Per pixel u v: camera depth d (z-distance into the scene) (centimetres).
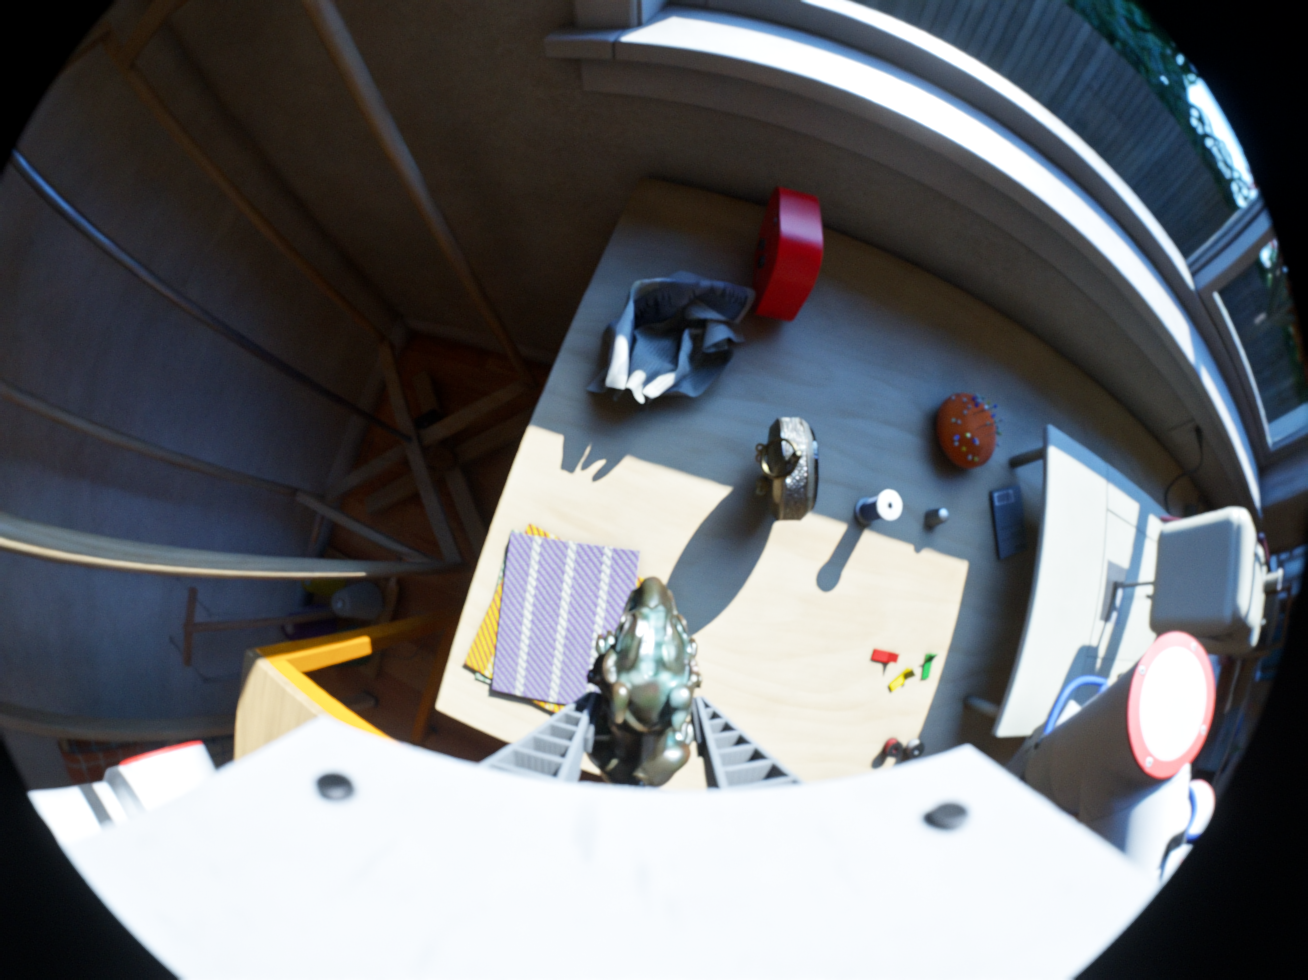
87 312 24.1
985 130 23.1
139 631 42.1
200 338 53.1
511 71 33.7
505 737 31.6
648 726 10.8
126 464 40.1
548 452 37.4
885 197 36.0
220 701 65.7
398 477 114.9
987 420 32.1
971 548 33.7
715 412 37.7
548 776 8.4
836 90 23.7
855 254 41.7
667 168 44.4
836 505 35.4
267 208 57.1
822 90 24.3
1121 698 7.5
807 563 34.4
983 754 27.8
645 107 36.1
